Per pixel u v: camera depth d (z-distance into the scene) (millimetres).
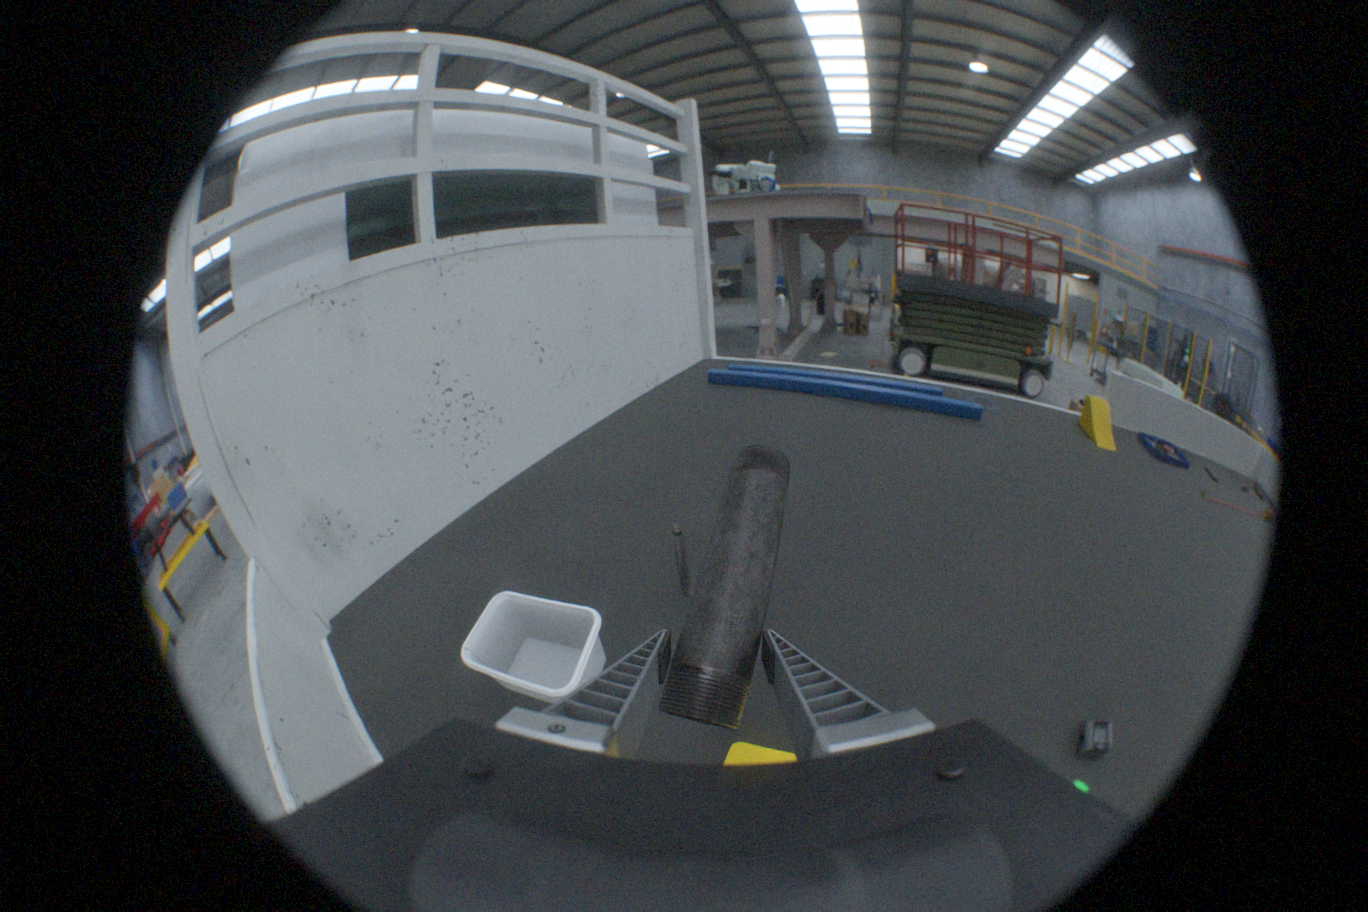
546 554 690
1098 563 437
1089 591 395
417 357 645
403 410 637
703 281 1681
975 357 3888
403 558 662
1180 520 381
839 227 5599
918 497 752
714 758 340
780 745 347
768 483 228
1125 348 3516
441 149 577
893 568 585
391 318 560
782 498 230
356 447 538
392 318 563
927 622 471
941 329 4107
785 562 636
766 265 4522
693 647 159
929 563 578
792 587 583
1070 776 145
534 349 960
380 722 304
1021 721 267
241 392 259
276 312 300
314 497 446
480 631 414
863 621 500
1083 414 945
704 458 987
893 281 10938
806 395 1340
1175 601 231
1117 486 615
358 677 362
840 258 11645
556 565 662
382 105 298
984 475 789
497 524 780
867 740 61
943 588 521
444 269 645
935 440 973
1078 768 147
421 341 645
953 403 1094
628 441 1110
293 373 372
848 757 52
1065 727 217
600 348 1207
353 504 538
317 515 452
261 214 180
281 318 316
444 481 764
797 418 1166
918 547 619
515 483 939
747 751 344
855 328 7178
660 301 1461
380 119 365
